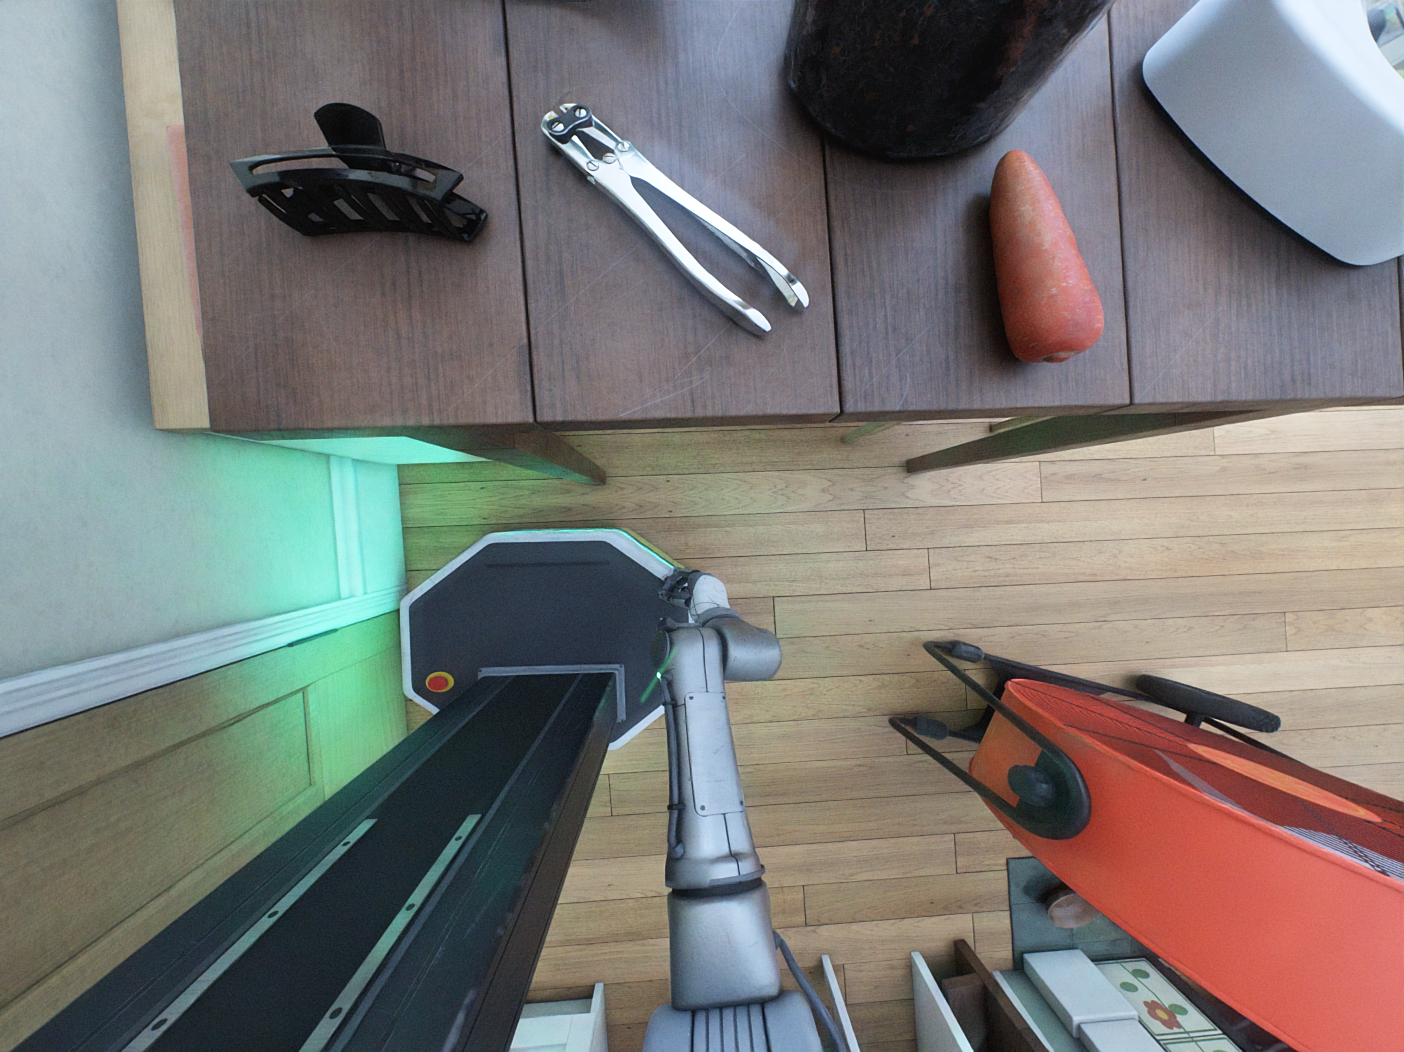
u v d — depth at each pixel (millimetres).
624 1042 994
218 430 228
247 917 278
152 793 515
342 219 217
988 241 245
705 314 238
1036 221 213
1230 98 225
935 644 969
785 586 1000
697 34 237
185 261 512
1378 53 196
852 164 241
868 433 869
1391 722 1066
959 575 1017
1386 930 366
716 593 585
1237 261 251
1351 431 1055
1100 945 1034
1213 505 1042
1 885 400
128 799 493
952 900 1024
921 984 977
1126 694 977
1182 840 460
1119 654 1035
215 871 566
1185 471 1038
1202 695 878
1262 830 423
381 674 891
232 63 227
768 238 240
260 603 650
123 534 498
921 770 1018
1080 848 526
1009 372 246
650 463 984
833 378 242
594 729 536
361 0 229
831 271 244
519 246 234
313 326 230
